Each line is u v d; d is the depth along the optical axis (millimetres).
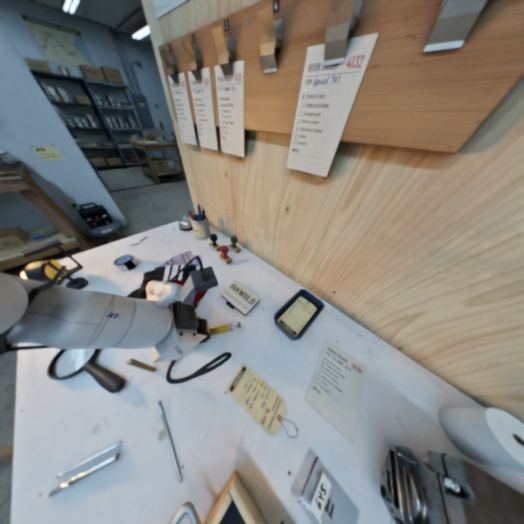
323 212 334
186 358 336
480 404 308
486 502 150
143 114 4628
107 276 489
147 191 3412
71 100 3717
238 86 305
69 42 3340
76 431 251
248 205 493
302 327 379
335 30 182
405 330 339
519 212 176
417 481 187
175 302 273
